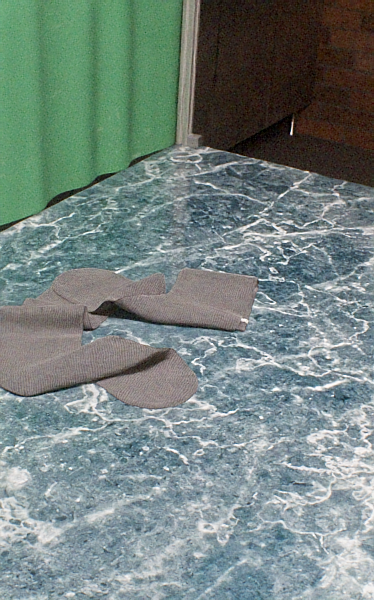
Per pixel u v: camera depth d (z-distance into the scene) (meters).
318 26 3.524
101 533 0.687
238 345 0.936
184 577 0.652
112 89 1.289
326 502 0.730
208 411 0.832
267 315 0.994
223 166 1.397
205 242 1.152
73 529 0.689
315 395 0.863
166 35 1.367
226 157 1.434
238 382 0.876
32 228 1.163
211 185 1.325
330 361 0.917
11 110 1.110
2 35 1.059
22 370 0.858
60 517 0.700
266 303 1.018
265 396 0.857
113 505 0.715
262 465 0.767
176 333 0.951
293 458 0.777
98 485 0.735
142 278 1.057
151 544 0.679
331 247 1.157
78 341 0.918
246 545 0.683
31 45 1.100
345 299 1.036
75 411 0.821
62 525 0.692
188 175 1.356
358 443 0.800
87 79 1.227
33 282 1.035
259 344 0.940
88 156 1.283
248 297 1.014
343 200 1.299
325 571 0.664
